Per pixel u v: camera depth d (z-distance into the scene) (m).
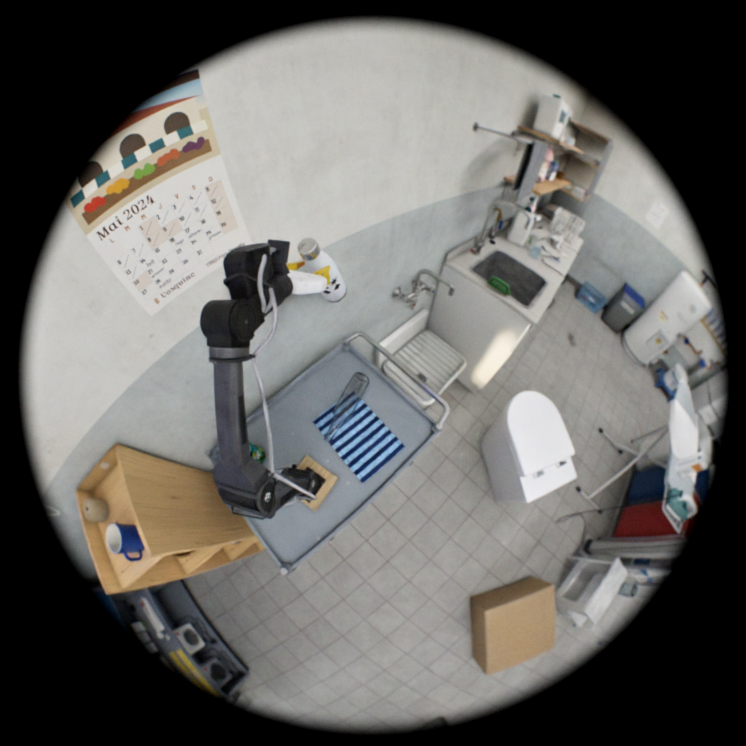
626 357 2.045
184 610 0.902
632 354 1.987
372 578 1.215
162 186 0.255
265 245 0.283
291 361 0.919
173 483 0.613
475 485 1.500
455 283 1.312
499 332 1.283
